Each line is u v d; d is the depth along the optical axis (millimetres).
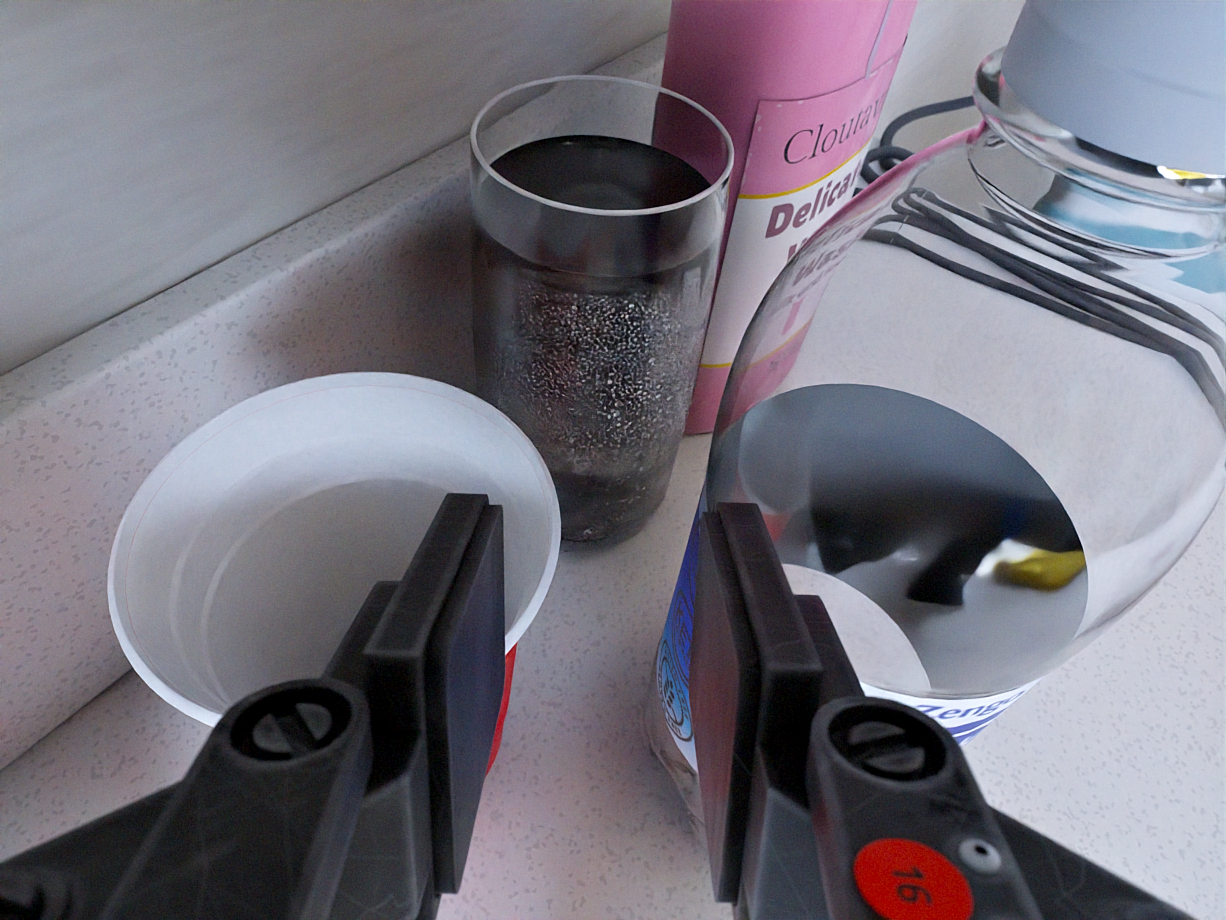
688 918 210
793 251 261
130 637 133
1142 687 264
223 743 63
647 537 285
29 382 177
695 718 107
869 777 62
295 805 57
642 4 304
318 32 201
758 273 258
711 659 93
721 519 103
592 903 210
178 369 197
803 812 66
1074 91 79
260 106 199
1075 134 81
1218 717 259
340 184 232
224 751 62
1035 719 253
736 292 261
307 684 70
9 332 178
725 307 265
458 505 102
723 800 80
